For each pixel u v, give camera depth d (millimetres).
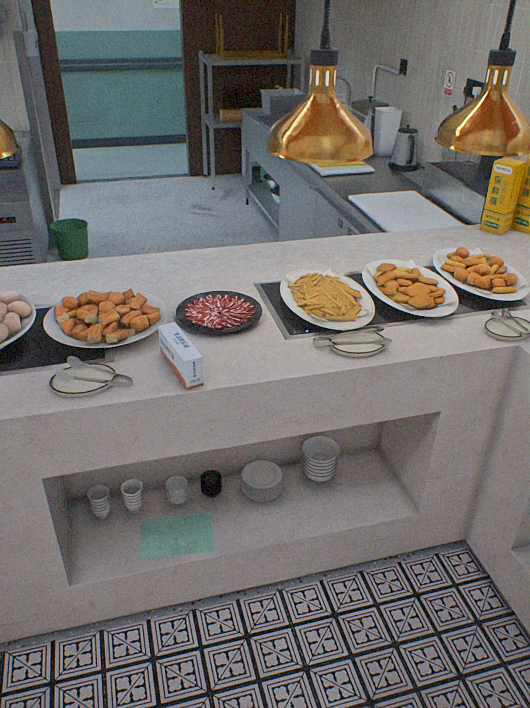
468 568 2234
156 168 6392
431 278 2121
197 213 5286
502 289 2051
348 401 1765
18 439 1531
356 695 1837
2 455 1543
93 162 6538
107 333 1744
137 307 1858
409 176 3491
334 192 3302
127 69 6718
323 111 1613
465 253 2250
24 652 1929
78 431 1567
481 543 2181
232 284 2129
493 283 2084
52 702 1800
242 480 2172
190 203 5498
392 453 2291
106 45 6541
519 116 1754
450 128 1787
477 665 1923
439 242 2488
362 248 2419
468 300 2064
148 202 5500
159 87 6902
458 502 2162
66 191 5717
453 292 2047
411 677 1887
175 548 1988
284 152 1628
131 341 1710
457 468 2060
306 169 3693
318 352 1771
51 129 5477
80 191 5724
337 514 2125
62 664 1899
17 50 3913
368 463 2345
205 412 1645
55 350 1752
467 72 3224
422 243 2475
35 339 1800
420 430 2044
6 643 1953
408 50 3777
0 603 1816
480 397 1906
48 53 5275
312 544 2064
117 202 5485
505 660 1938
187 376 1581
